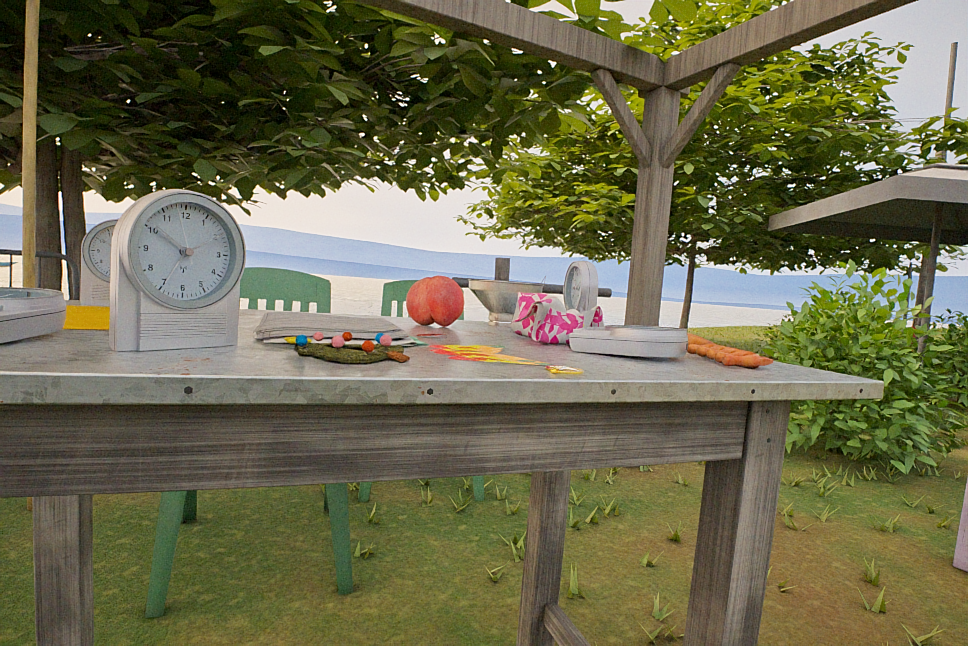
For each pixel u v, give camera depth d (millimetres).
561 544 1039
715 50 2036
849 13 1583
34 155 1468
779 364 659
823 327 2750
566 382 421
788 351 2931
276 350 456
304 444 409
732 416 561
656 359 611
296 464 408
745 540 579
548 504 1020
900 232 5089
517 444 474
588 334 620
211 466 387
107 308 710
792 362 2858
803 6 1709
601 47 2127
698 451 549
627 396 443
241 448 393
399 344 545
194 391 328
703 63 2088
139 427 368
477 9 1875
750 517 578
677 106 2324
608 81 2184
